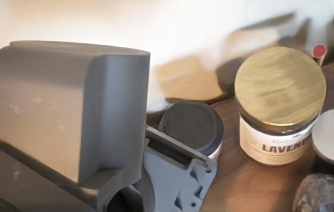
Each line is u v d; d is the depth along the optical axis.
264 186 0.614
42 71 0.185
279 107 0.528
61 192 0.183
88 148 0.193
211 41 0.591
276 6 0.578
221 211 0.607
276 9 0.582
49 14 0.471
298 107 0.526
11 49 0.193
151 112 0.677
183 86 0.650
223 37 0.592
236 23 0.578
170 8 0.520
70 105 0.183
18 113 0.187
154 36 0.548
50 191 0.183
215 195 0.616
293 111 0.524
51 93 0.184
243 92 0.540
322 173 0.540
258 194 0.611
